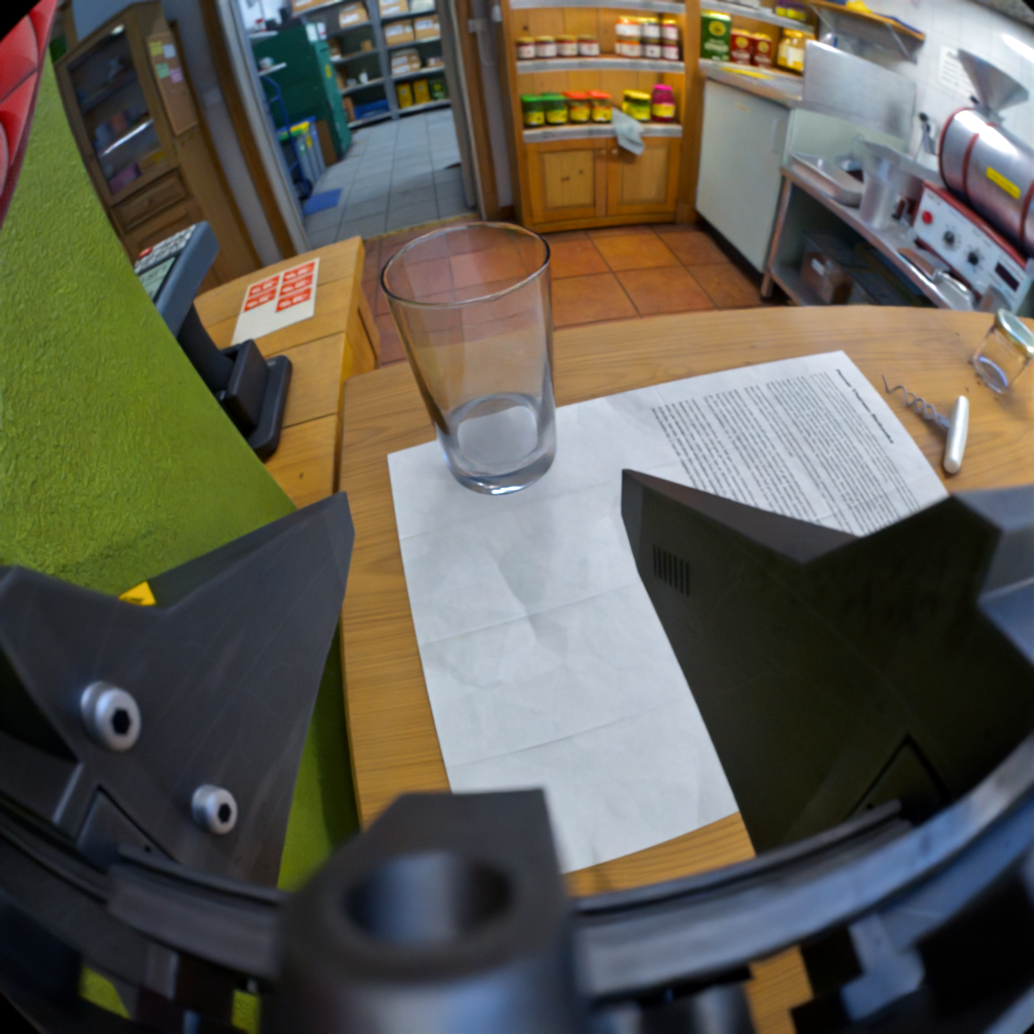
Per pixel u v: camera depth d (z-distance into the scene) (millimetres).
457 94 1755
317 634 79
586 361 316
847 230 1494
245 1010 75
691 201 2019
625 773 189
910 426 273
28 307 72
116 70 717
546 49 1302
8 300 62
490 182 2054
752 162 1413
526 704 208
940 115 825
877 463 258
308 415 384
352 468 285
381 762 198
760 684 57
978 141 545
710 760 188
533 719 205
